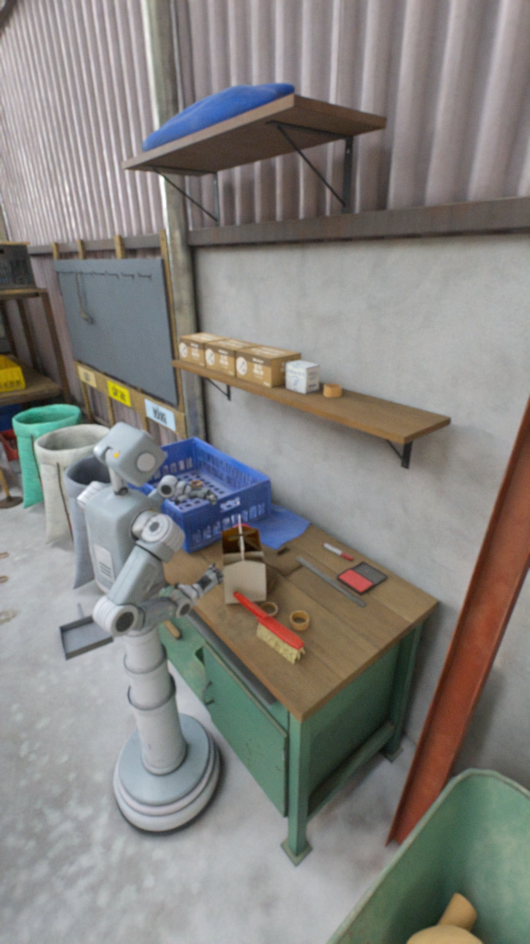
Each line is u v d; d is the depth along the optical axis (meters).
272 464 2.012
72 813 1.607
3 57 3.083
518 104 0.941
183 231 1.904
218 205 1.683
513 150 0.974
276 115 0.982
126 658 1.404
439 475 1.342
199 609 1.397
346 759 1.582
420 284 1.207
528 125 0.941
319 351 1.574
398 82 1.117
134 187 2.260
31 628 2.416
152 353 2.428
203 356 1.765
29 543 3.139
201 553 1.653
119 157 2.279
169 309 2.171
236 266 1.790
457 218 1.036
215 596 1.443
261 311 1.754
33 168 3.300
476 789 1.138
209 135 1.151
